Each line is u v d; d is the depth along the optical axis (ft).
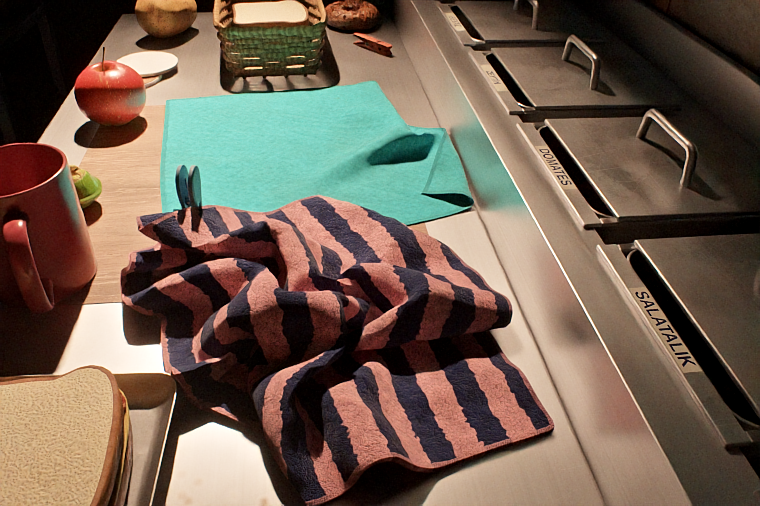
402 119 2.349
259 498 1.167
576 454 1.265
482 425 1.299
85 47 11.259
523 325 1.561
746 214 1.512
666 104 2.001
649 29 2.357
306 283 1.480
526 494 1.191
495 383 1.371
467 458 1.240
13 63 10.590
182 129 2.327
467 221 1.915
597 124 1.860
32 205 1.406
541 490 1.199
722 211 1.502
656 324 1.197
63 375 1.219
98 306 1.566
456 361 1.413
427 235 1.750
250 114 2.443
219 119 2.401
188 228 1.566
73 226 1.528
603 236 1.529
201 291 1.512
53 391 1.187
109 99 2.207
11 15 6.812
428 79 2.620
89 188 1.843
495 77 2.154
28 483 1.033
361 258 1.715
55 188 1.443
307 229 1.809
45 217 1.442
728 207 1.518
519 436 1.280
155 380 1.327
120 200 1.945
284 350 1.342
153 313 1.517
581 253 1.391
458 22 2.625
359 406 1.216
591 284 1.307
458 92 2.140
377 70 2.859
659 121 1.682
